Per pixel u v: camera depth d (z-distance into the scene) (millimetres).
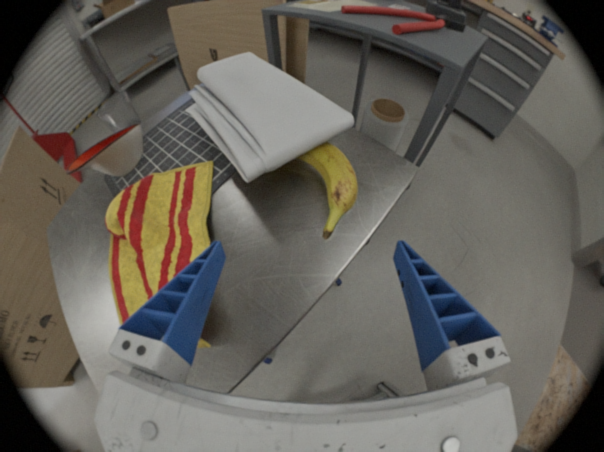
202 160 271
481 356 55
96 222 241
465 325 74
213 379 167
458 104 1228
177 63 887
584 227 768
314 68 1575
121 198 200
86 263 214
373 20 262
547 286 775
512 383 598
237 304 198
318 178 255
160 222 226
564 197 1029
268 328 188
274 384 707
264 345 182
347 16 268
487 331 65
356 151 272
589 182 798
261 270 211
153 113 1434
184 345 79
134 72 1477
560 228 919
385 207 237
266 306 197
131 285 201
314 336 784
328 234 218
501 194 1034
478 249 900
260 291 203
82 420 508
